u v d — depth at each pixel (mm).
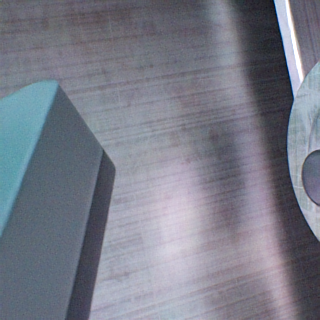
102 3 462
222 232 488
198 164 484
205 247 481
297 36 485
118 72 463
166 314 465
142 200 463
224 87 497
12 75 432
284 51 522
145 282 460
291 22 484
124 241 456
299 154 447
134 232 459
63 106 51
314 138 430
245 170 500
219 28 499
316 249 521
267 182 507
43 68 441
